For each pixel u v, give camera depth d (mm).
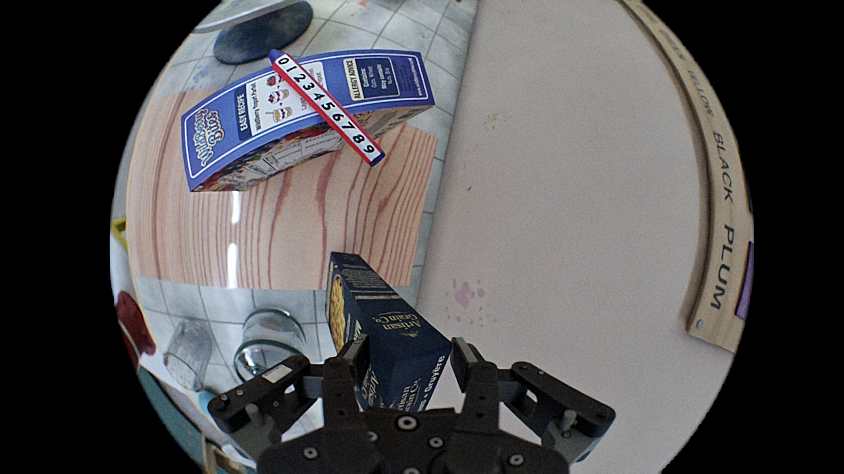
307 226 214
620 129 102
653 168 80
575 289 154
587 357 128
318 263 235
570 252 162
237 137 56
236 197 141
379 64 93
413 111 138
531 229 199
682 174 50
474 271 263
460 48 260
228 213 138
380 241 288
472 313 260
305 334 239
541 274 187
